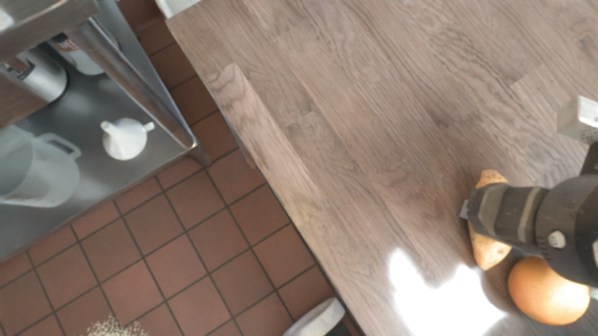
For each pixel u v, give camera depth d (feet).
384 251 1.524
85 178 3.446
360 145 1.619
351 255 1.520
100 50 1.867
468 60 1.706
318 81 1.682
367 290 1.492
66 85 3.587
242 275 4.060
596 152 1.038
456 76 1.689
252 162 3.955
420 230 1.543
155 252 4.109
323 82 1.681
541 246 1.002
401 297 1.486
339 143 1.621
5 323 3.949
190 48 1.715
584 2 1.772
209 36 1.728
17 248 3.311
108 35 3.474
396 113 1.651
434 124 1.640
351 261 1.515
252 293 4.021
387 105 1.659
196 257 4.099
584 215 0.868
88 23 1.717
